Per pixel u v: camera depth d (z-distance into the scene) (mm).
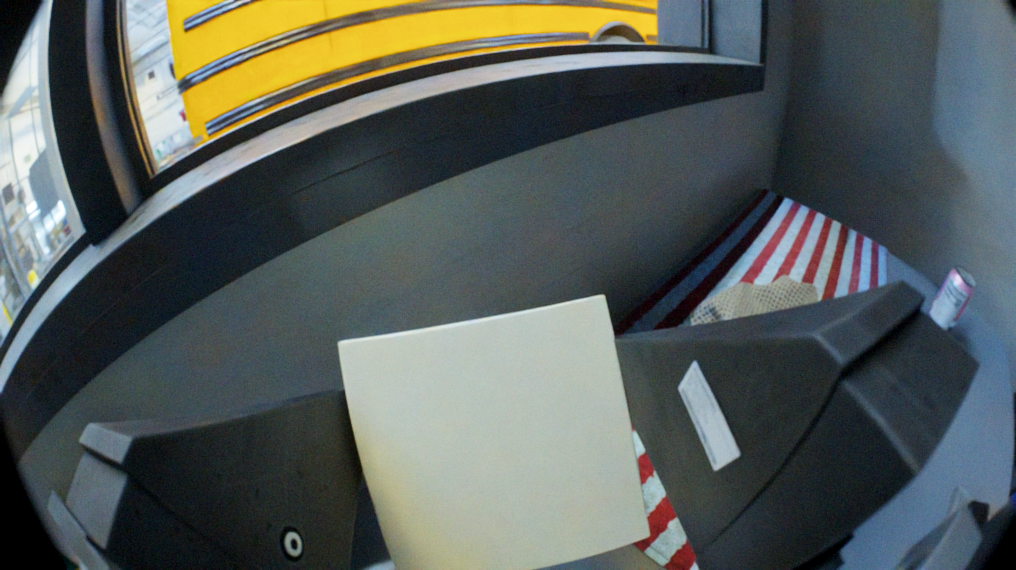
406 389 90
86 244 100
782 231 518
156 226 90
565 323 99
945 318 240
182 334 129
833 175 691
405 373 92
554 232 303
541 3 2393
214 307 141
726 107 438
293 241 153
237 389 165
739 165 576
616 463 89
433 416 89
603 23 2907
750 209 585
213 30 1083
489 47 2355
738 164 569
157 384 119
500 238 265
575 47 331
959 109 257
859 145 585
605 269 389
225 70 1269
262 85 1485
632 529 83
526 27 2452
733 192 609
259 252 142
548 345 97
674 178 409
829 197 727
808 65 607
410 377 91
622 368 94
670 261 515
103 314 78
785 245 485
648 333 87
